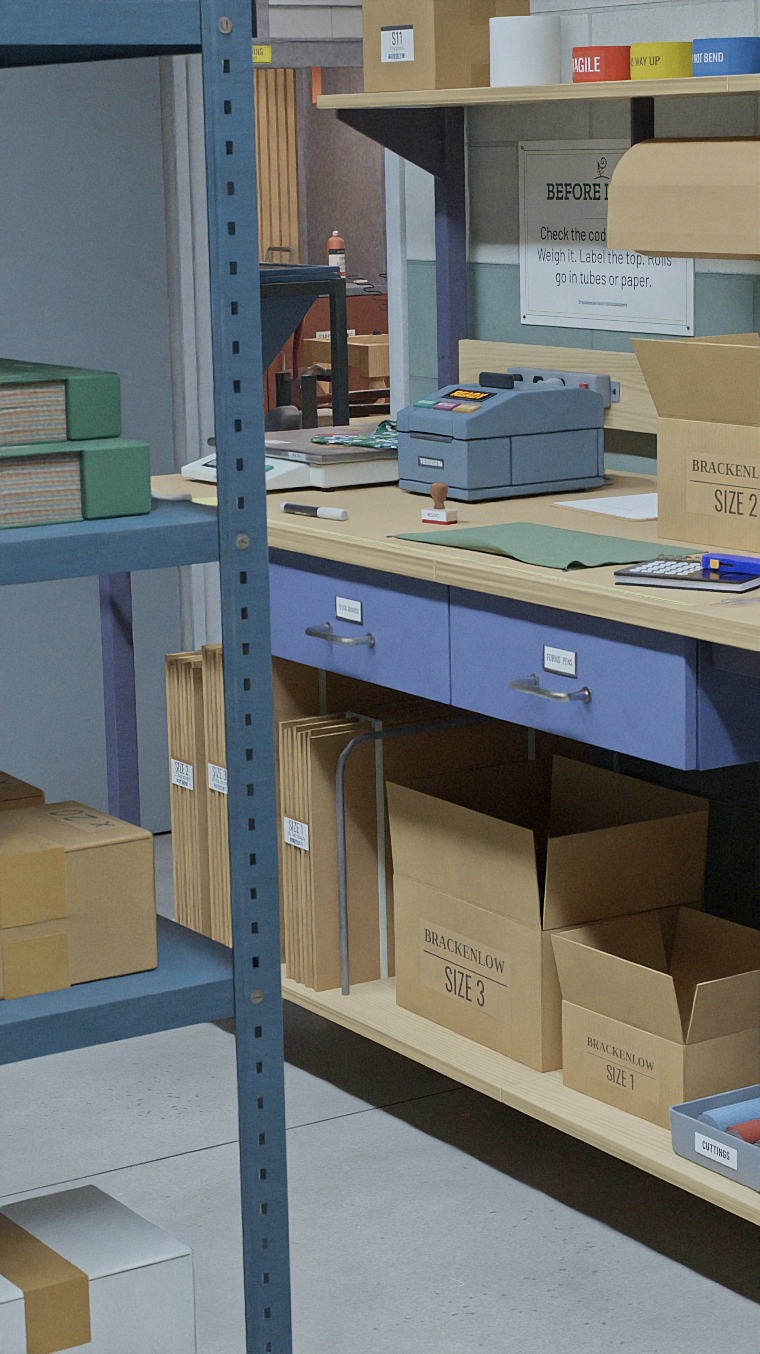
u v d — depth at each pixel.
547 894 3.789
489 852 3.874
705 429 3.632
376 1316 3.479
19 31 1.764
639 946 3.841
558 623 3.421
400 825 4.074
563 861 3.788
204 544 1.889
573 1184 3.900
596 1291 3.539
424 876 4.042
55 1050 1.886
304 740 4.172
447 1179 3.929
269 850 1.950
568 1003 3.753
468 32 4.405
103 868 1.939
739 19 4.143
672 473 3.696
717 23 4.186
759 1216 3.341
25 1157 4.054
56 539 1.830
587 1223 3.760
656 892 3.891
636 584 3.345
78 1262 2.001
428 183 4.889
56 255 5.592
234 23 1.841
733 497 3.605
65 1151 4.074
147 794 5.882
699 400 3.618
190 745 4.441
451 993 4.016
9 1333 1.951
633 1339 3.396
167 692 4.477
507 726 4.342
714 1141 3.441
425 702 4.353
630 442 4.489
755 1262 3.618
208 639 5.956
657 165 3.958
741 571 3.312
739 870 4.385
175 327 5.803
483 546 3.623
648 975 3.574
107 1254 2.014
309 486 4.378
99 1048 4.534
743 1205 3.365
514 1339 3.404
